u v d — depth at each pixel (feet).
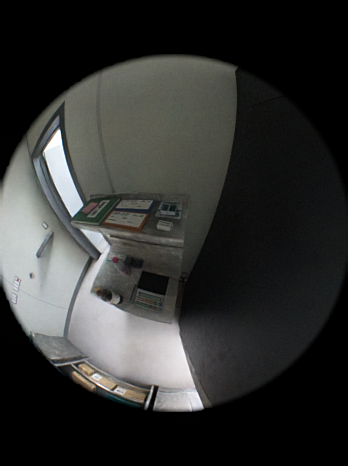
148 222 1.136
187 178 1.171
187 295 2.846
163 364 1.864
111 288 1.798
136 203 1.368
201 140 0.778
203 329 0.802
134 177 1.246
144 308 1.598
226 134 0.648
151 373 1.374
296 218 0.178
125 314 3.546
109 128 0.663
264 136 0.229
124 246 2.561
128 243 2.423
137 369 1.452
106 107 0.385
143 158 1.028
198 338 0.811
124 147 0.907
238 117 0.373
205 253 1.649
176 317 3.637
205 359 0.405
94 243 4.901
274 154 0.221
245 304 0.382
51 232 2.217
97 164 1.072
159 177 1.215
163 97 0.395
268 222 0.349
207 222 1.661
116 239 2.427
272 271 0.277
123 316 3.459
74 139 0.625
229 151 0.791
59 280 2.581
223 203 1.038
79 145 0.747
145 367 1.628
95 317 3.063
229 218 0.855
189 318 1.683
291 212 0.202
